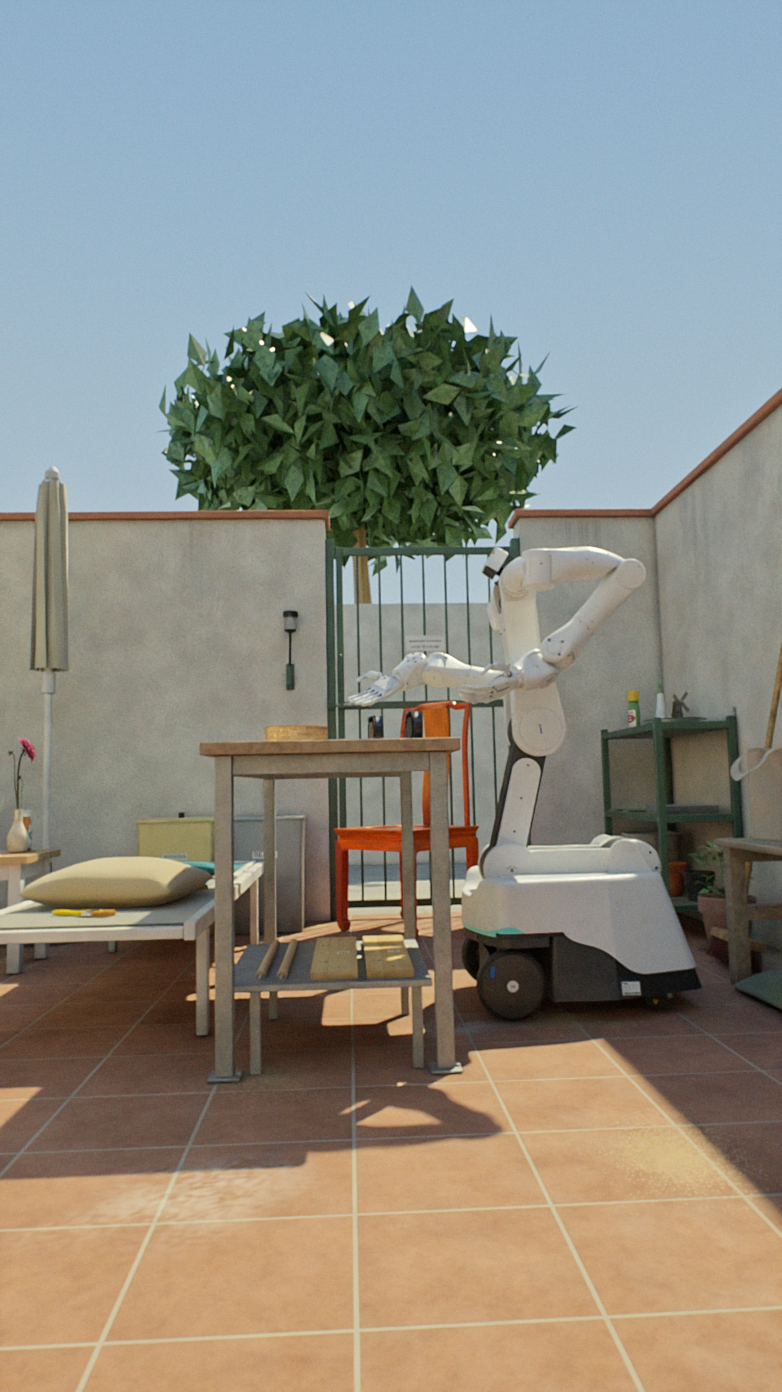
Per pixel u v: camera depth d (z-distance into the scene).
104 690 4.546
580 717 4.654
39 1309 1.153
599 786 4.624
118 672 4.558
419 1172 1.540
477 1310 1.131
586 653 4.689
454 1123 1.761
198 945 2.448
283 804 4.535
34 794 4.478
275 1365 1.031
